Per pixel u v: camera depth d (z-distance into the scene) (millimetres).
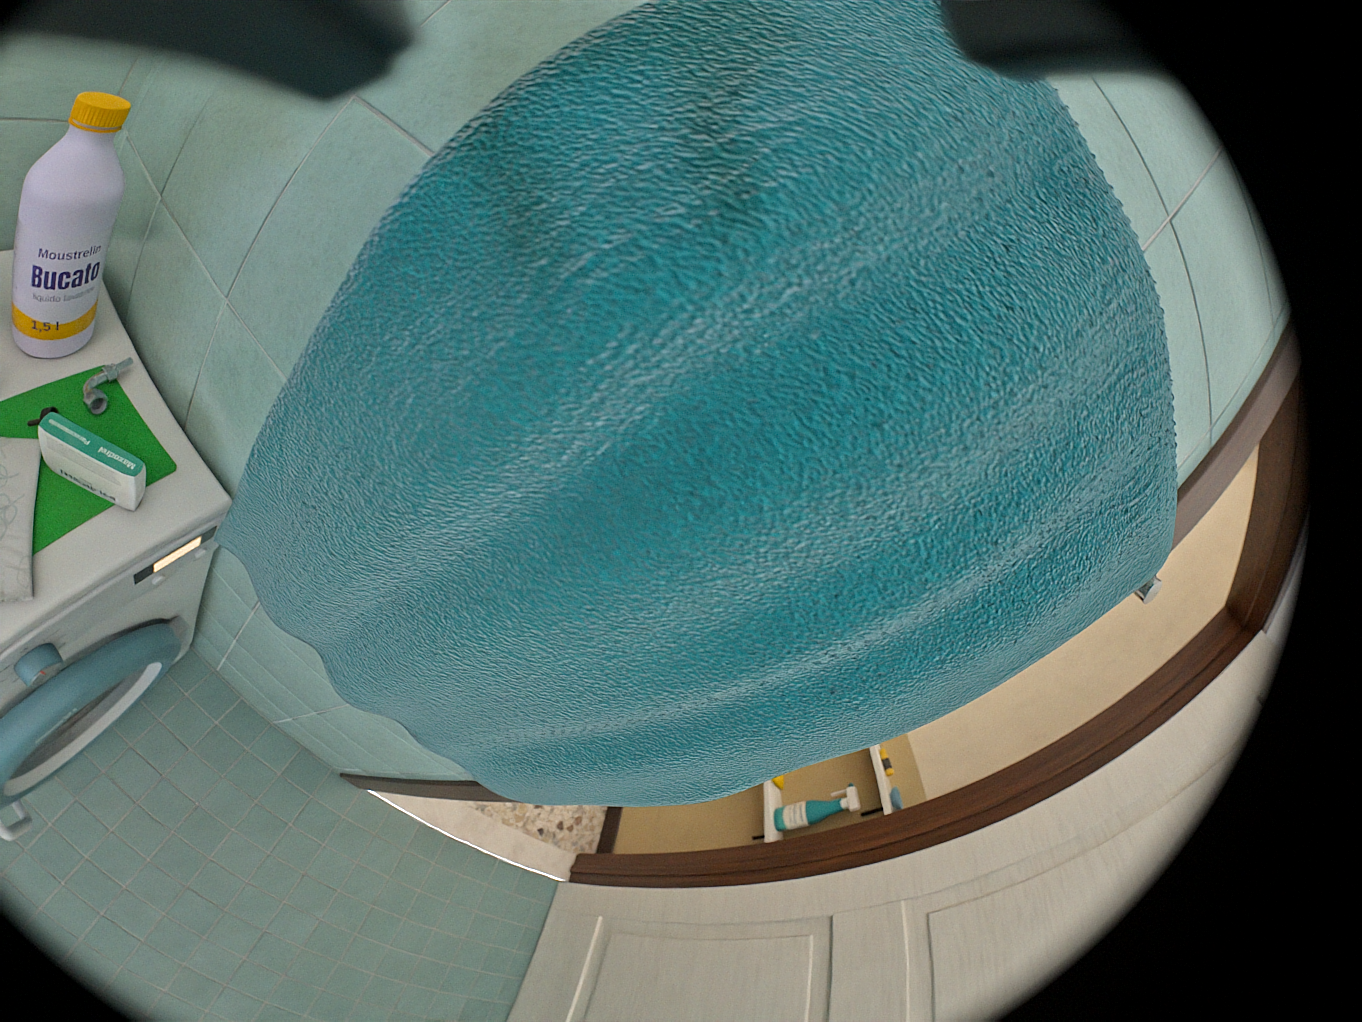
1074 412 75
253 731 686
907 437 95
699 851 785
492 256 110
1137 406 59
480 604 171
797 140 70
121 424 254
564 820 1083
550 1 121
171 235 243
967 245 76
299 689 530
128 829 294
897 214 74
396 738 494
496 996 417
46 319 172
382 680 215
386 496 150
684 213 86
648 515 132
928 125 55
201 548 333
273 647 482
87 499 201
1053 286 62
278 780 642
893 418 95
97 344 256
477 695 201
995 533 97
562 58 77
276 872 456
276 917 359
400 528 156
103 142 117
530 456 131
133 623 302
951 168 61
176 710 574
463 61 148
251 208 215
